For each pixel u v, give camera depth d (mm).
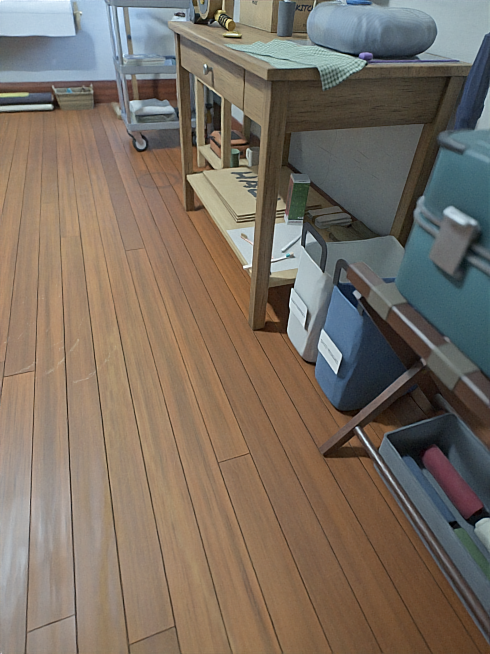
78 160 2413
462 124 958
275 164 970
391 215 1399
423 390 989
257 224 1087
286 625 723
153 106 2484
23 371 1148
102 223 1831
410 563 809
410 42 954
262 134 943
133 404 1078
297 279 1121
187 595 752
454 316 521
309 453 987
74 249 1653
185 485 913
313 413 1078
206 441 1001
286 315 1386
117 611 729
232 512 871
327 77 851
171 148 2643
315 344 1152
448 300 525
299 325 1166
